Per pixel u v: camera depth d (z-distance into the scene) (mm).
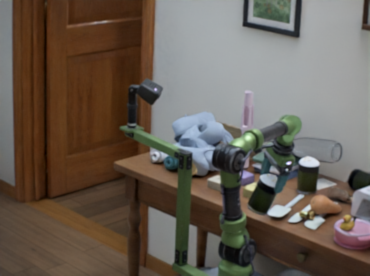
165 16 3498
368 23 2772
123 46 4817
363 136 2894
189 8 3387
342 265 2446
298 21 2981
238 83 3276
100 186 4937
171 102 3577
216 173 3001
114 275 3817
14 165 4580
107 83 4802
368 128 2871
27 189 4605
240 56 3239
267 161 2513
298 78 3054
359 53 2835
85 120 4747
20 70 4368
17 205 4577
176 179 2921
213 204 2728
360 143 2909
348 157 2959
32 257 3948
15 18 4300
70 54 4533
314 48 2973
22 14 4274
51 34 4396
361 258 2341
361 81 2853
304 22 2981
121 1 4717
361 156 2917
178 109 3554
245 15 3157
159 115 3649
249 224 2628
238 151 2144
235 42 3243
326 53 2939
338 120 2960
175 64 3512
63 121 4619
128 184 3085
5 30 4422
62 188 4740
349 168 2965
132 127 2579
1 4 4406
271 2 3061
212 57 3349
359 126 2898
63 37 4464
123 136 5014
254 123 3257
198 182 2902
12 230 4242
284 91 3115
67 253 4018
